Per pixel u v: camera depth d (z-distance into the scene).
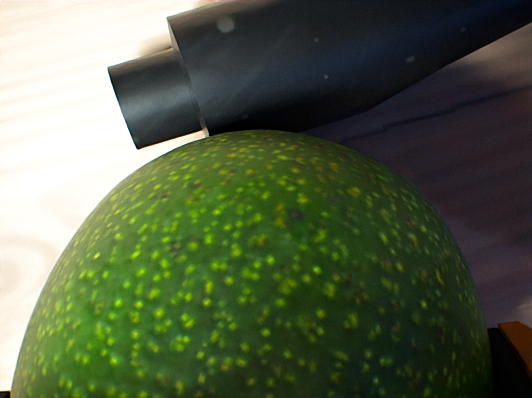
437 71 0.143
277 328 0.088
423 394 0.093
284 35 0.119
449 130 0.145
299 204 0.095
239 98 0.119
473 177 0.146
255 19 0.120
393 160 0.144
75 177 0.139
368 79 0.122
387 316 0.092
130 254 0.096
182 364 0.089
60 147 0.138
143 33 0.137
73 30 0.135
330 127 0.142
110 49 0.136
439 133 0.144
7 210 0.139
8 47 0.135
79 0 0.135
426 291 0.096
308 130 0.142
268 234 0.092
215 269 0.091
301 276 0.090
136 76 0.123
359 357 0.089
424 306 0.095
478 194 0.147
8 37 0.134
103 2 0.135
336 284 0.091
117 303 0.093
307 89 0.121
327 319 0.089
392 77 0.124
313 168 0.100
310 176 0.098
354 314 0.090
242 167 0.100
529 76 0.144
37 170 0.138
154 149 0.140
